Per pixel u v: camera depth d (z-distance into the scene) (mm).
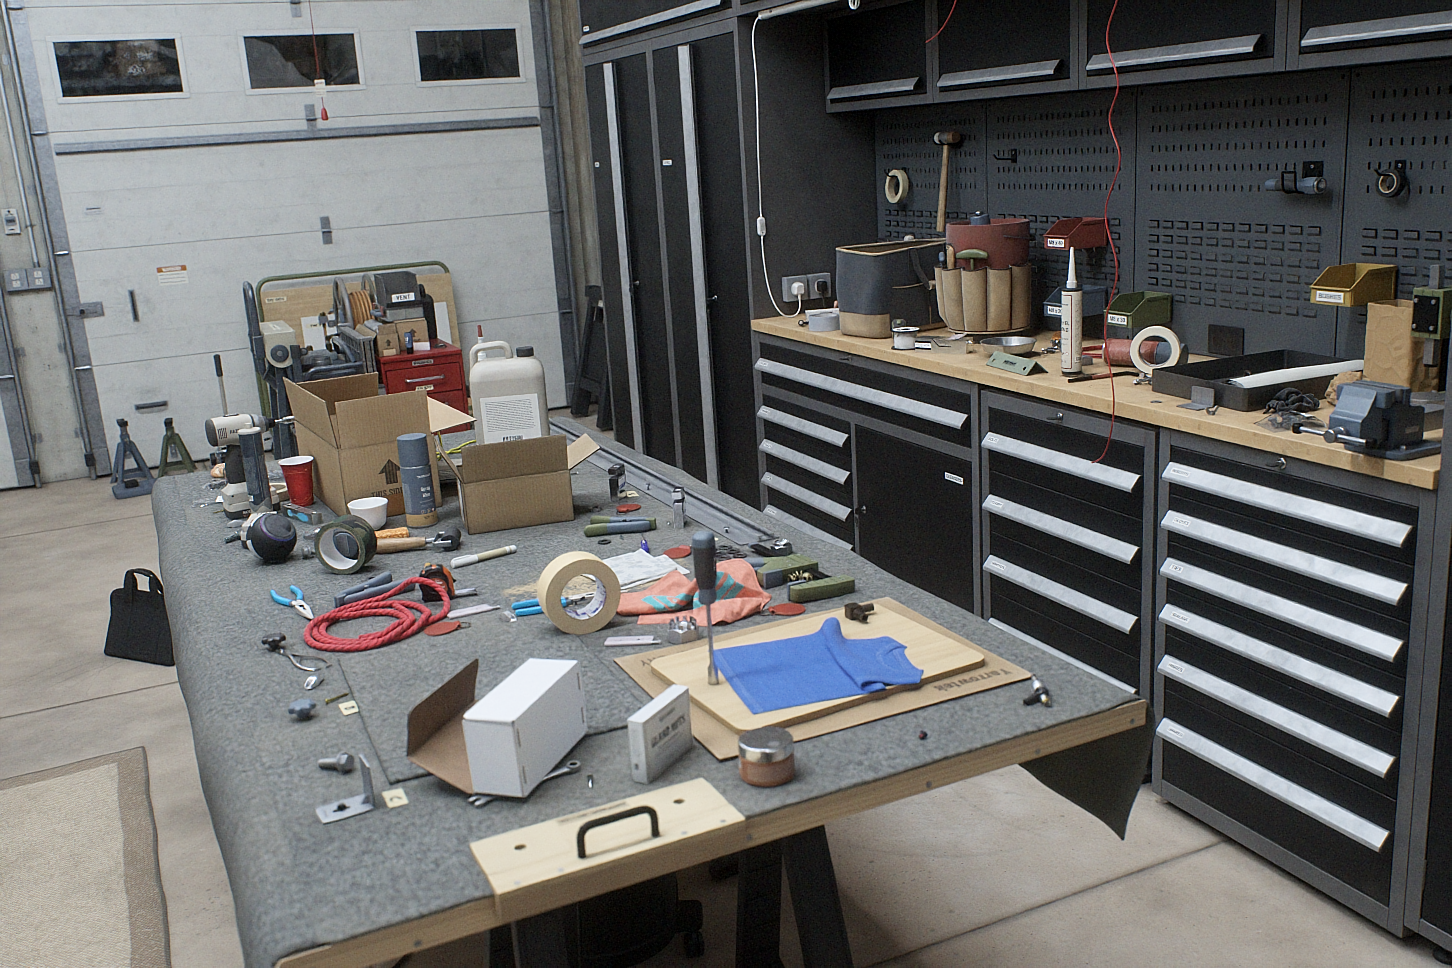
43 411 7032
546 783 1661
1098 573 3118
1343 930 2553
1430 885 2391
